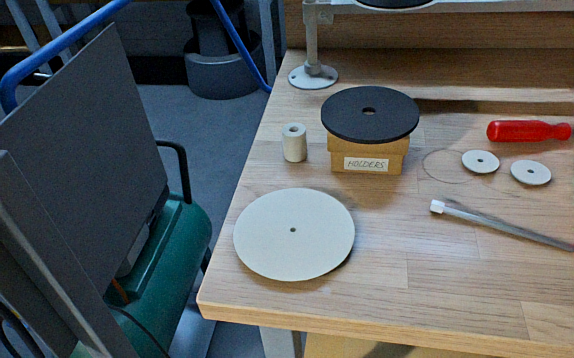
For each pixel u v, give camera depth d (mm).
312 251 422
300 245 429
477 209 456
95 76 560
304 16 621
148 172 714
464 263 407
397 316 373
